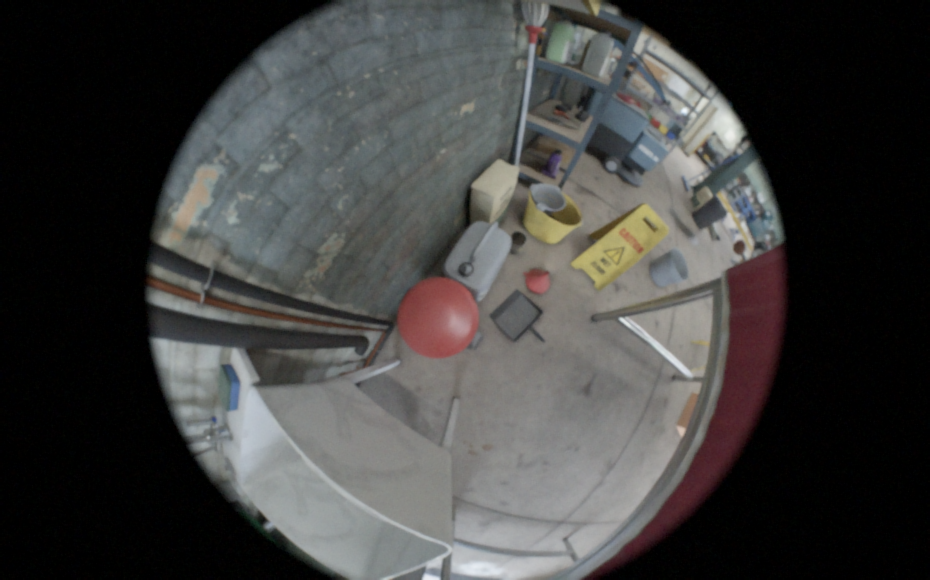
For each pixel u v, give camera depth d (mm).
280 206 215
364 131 270
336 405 333
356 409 376
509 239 875
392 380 965
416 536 171
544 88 778
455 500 730
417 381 966
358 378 563
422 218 709
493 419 905
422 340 625
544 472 782
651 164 1019
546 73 637
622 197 1344
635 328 818
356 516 267
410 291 684
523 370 980
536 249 1173
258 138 104
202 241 91
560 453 818
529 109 848
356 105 209
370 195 412
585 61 333
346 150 272
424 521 148
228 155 76
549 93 909
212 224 101
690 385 837
